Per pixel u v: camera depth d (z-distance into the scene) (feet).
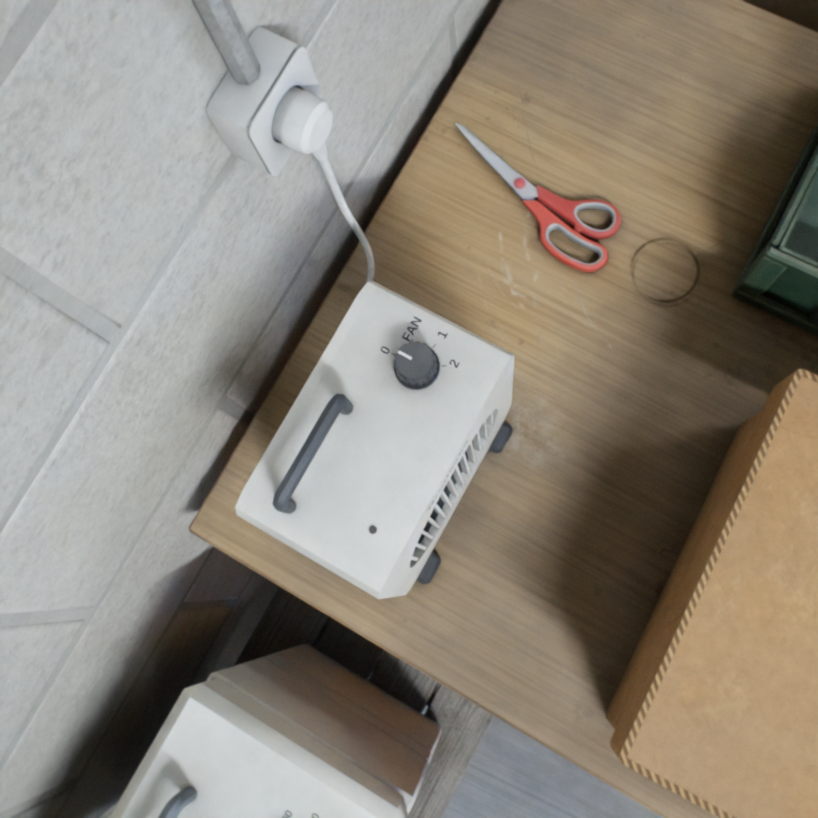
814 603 2.055
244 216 2.273
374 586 1.988
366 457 2.033
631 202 2.889
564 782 5.181
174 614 3.364
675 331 2.792
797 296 2.615
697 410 2.737
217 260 2.256
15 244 1.548
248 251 2.394
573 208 2.862
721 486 2.505
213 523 2.802
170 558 3.020
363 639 4.164
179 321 2.231
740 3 2.994
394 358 2.074
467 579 2.698
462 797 5.214
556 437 2.759
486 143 2.976
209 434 2.794
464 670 2.646
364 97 2.607
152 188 1.841
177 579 3.191
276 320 2.832
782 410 2.148
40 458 1.968
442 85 3.176
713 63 2.960
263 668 3.208
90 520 2.321
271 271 2.600
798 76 2.924
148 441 2.405
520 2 3.069
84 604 2.547
